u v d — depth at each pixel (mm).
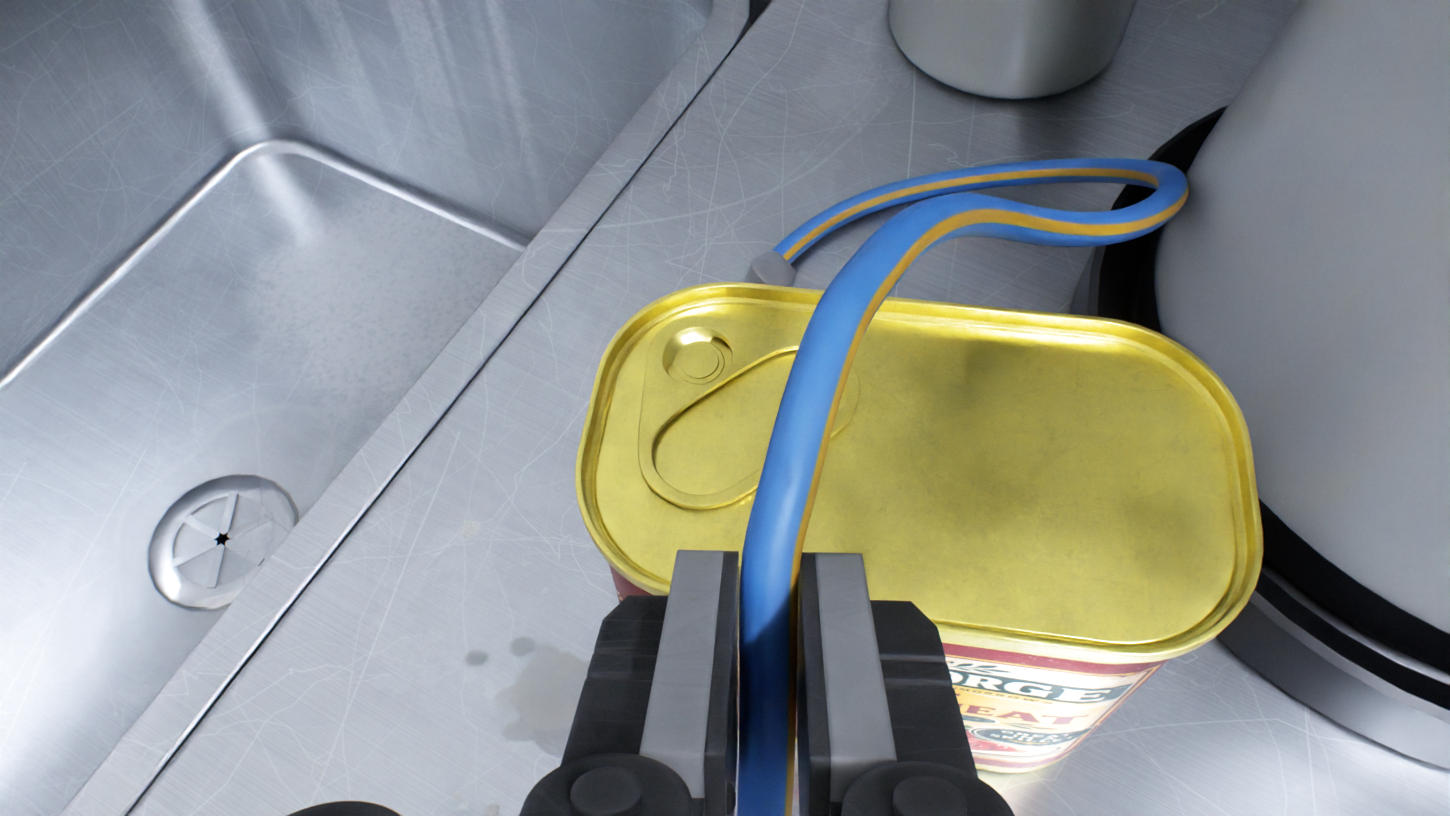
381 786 223
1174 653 151
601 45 424
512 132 503
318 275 571
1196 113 318
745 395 176
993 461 169
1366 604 210
